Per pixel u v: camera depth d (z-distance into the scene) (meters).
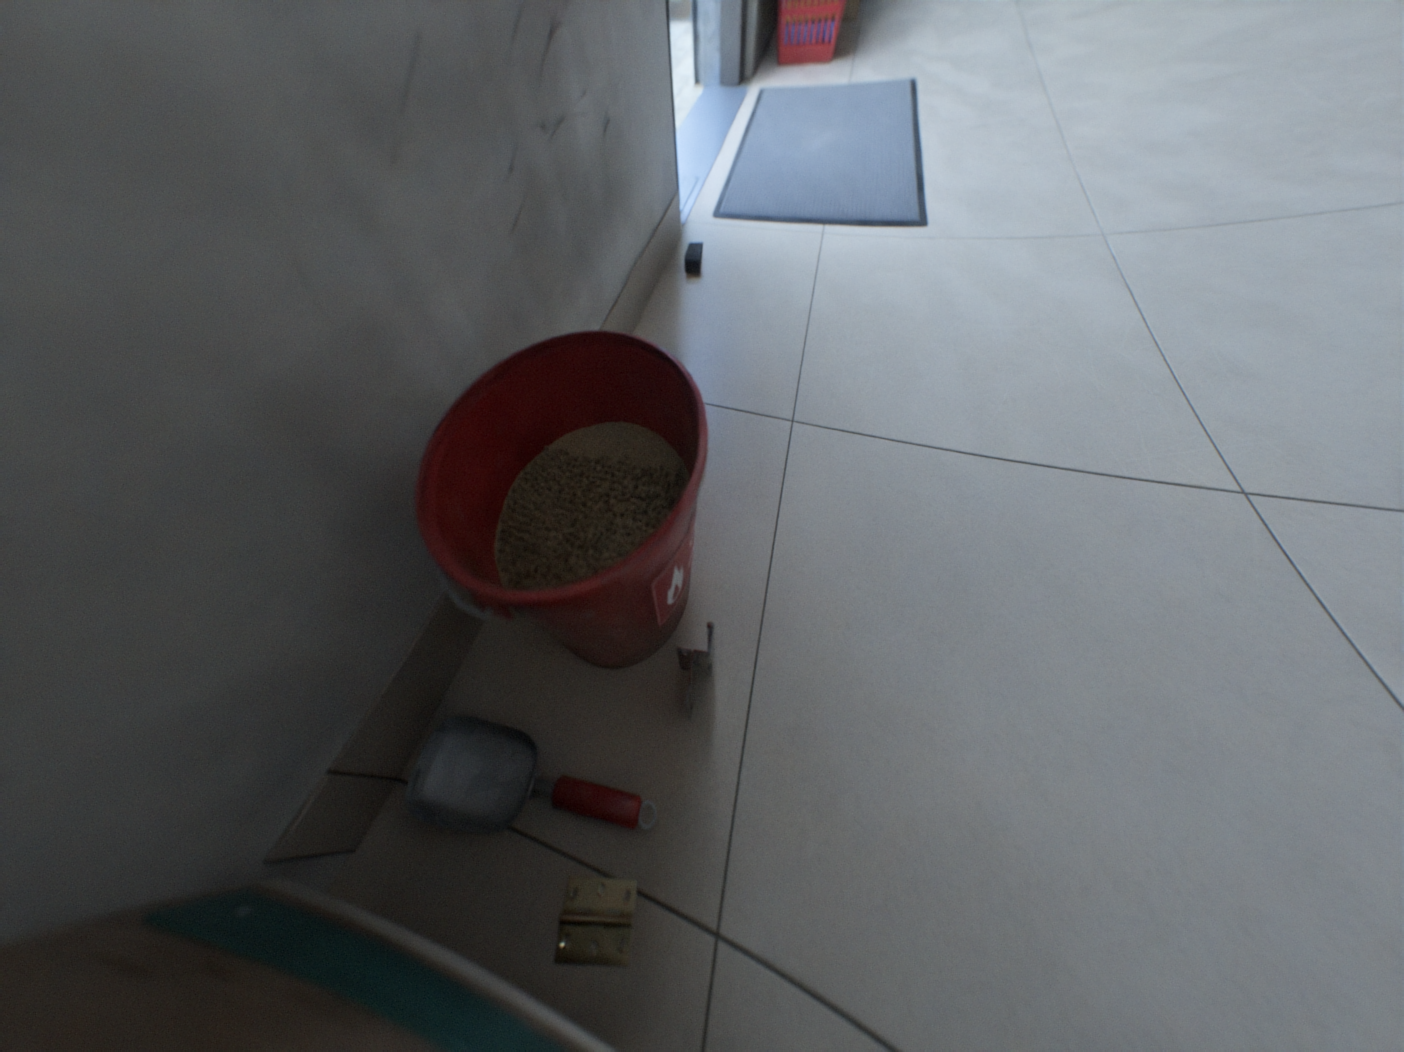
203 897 0.308
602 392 0.470
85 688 0.263
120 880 0.294
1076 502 0.577
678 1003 0.353
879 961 0.360
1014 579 0.525
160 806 0.298
